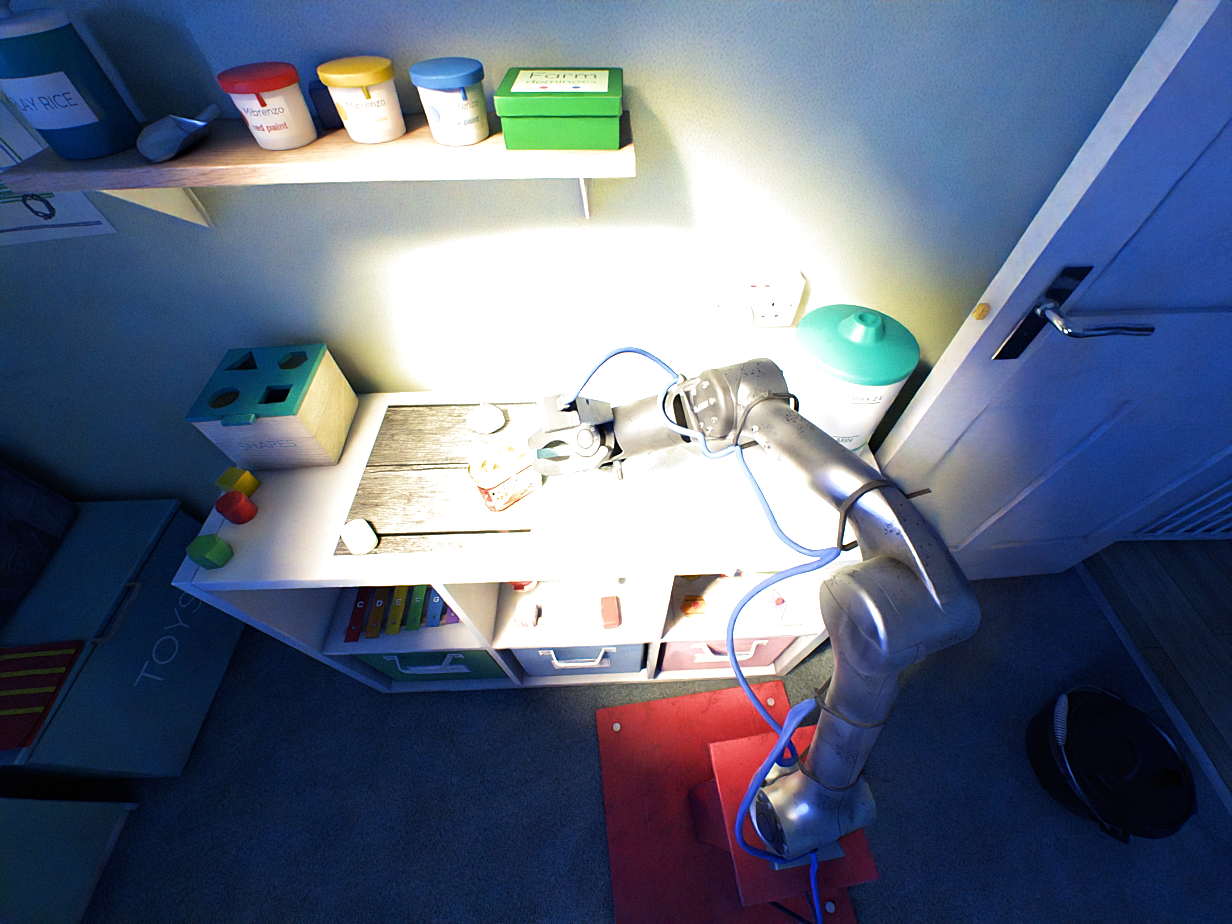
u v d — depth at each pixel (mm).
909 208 680
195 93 534
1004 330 647
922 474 931
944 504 1069
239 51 507
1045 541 1276
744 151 612
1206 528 1437
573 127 472
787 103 571
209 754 1163
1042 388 751
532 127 472
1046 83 562
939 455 882
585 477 778
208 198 626
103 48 496
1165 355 711
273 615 823
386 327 805
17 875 846
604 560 688
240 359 753
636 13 499
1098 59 543
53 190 474
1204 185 514
